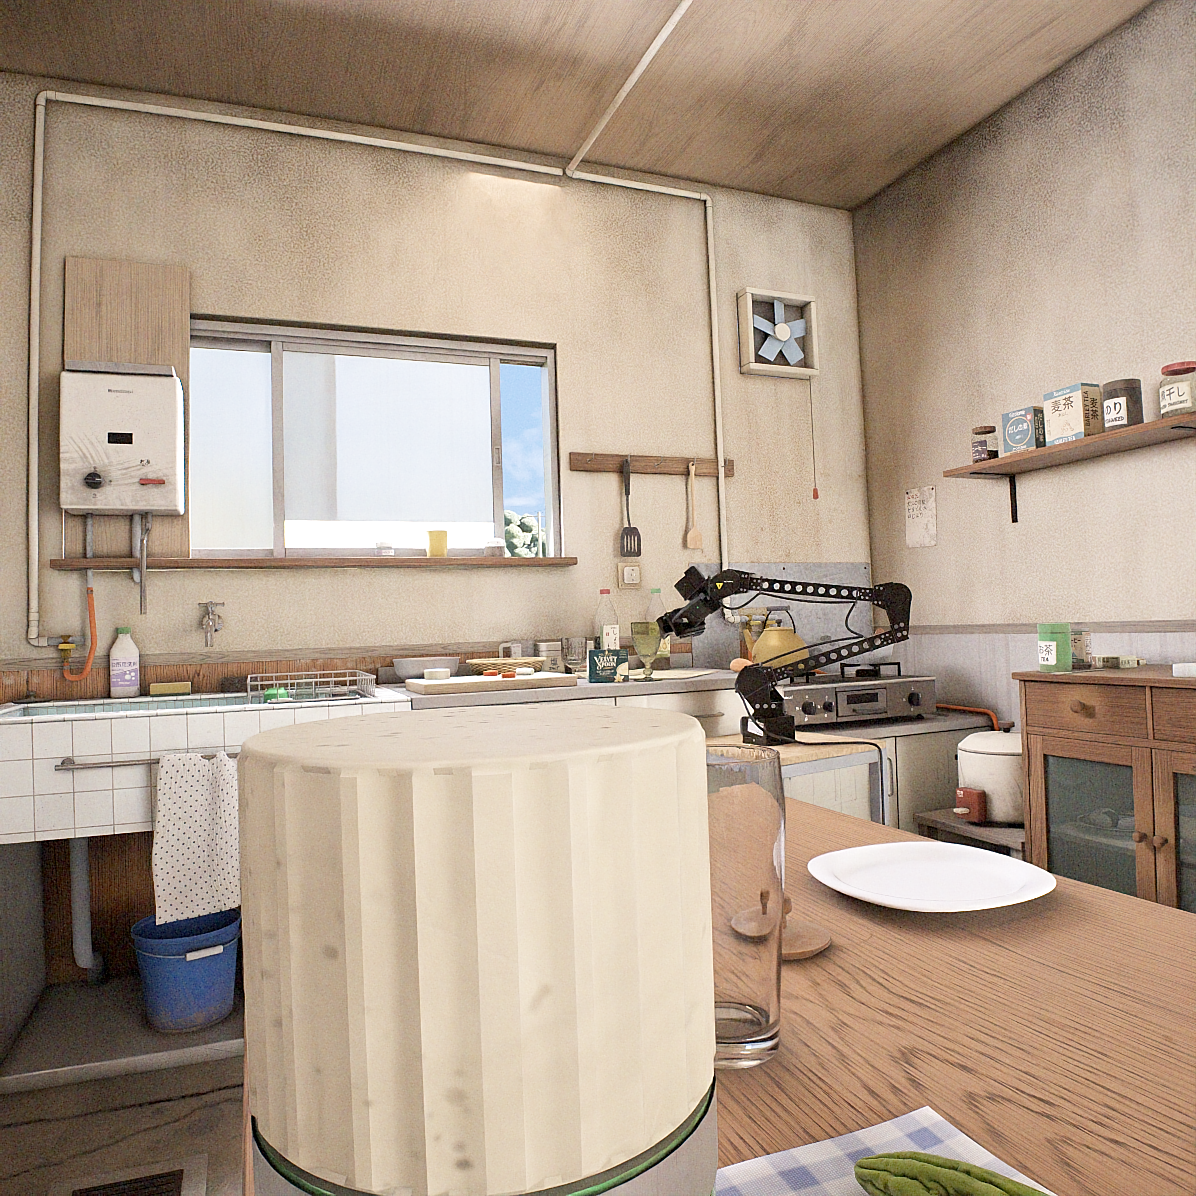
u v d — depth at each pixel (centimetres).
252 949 12.9
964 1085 44.6
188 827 177.6
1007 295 264.9
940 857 84.6
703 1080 13.6
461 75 242.3
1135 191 223.6
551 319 284.8
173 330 239.7
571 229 289.1
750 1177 37.6
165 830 175.8
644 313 297.7
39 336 229.1
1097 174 234.0
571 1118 11.6
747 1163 38.7
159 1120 164.1
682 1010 13.0
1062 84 242.9
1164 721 178.0
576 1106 11.6
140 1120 164.0
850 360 329.7
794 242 322.8
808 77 247.9
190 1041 189.5
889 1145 39.5
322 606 253.7
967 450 282.2
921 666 304.0
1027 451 236.2
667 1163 12.5
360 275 262.3
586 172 292.1
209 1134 159.3
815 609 317.6
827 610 319.5
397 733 14.6
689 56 237.3
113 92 238.3
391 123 264.6
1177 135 212.0
